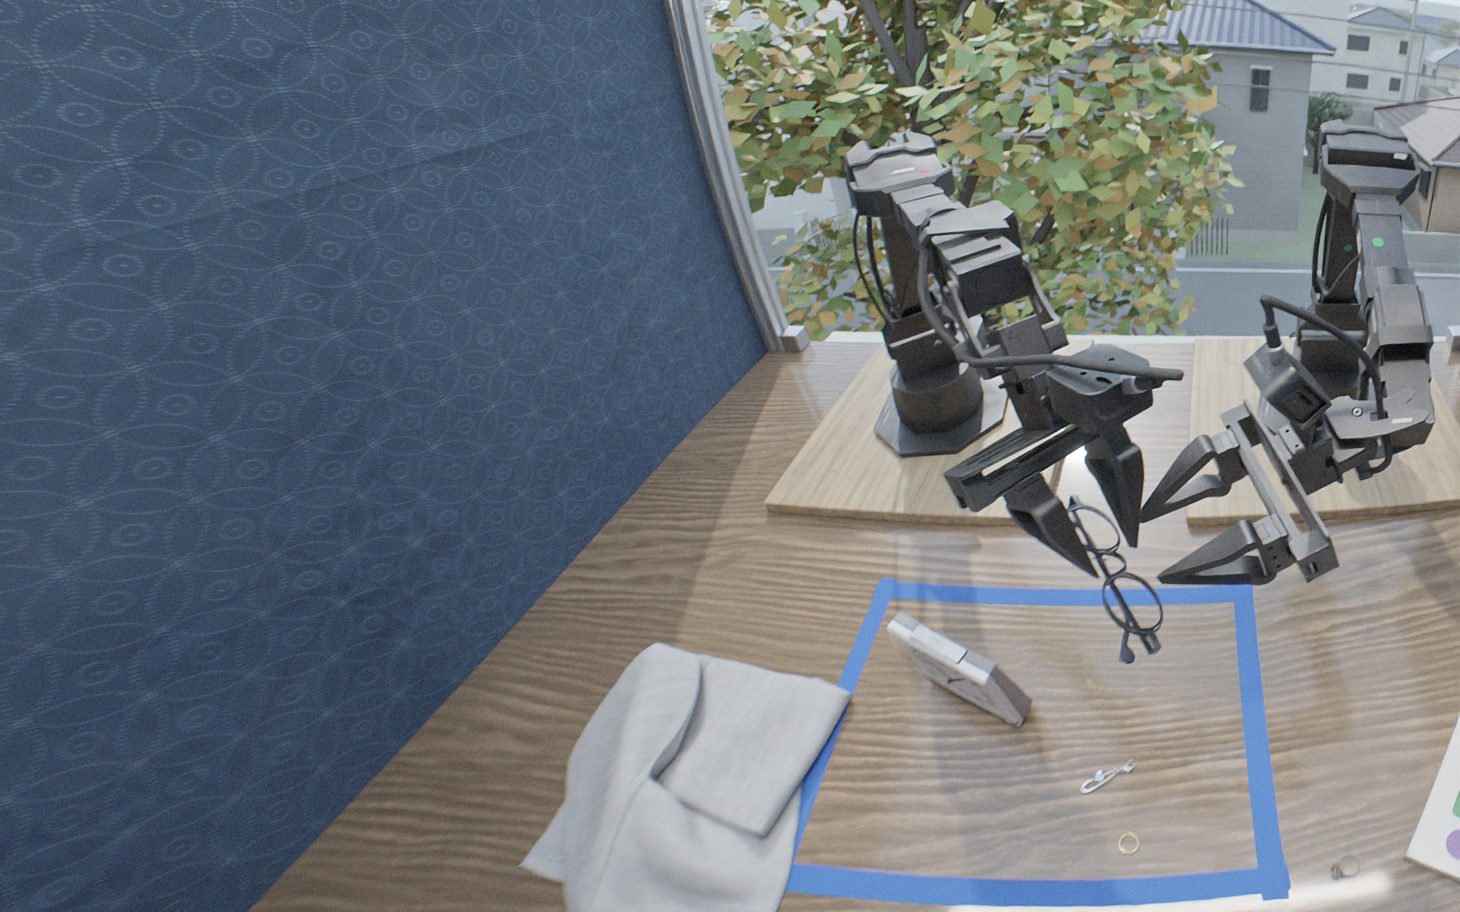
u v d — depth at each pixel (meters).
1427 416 0.425
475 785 0.179
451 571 0.237
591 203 0.418
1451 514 0.756
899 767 0.354
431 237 0.239
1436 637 0.589
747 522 0.507
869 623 0.462
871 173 0.453
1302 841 0.386
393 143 0.201
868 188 0.424
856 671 0.414
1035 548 0.604
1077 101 3.416
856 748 0.353
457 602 0.236
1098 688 0.477
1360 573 0.656
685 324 0.588
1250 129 16.471
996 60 3.363
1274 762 0.447
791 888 0.241
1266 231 18.182
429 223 0.236
